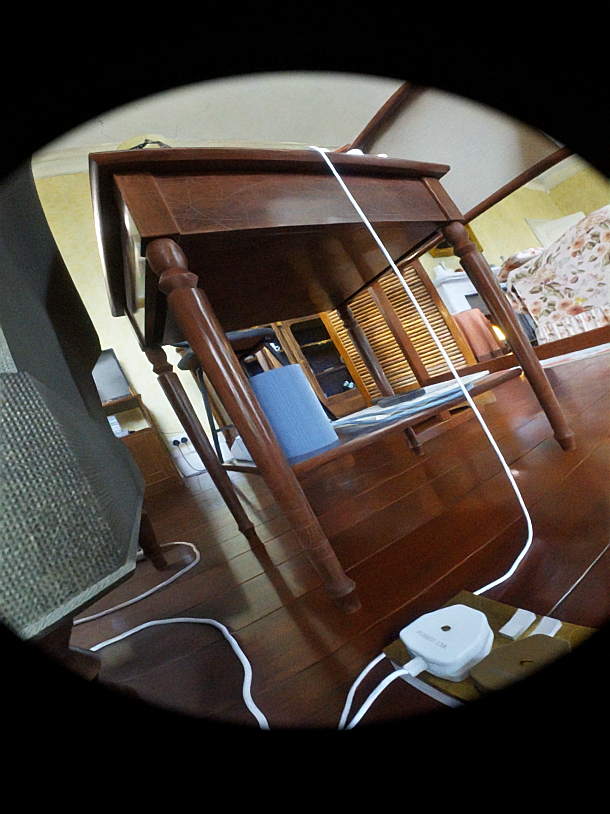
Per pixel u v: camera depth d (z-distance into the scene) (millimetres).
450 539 407
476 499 493
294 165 411
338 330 1396
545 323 2194
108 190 343
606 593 219
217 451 1770
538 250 2095
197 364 1691
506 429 809
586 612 210
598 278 1825
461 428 996
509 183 682
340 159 429
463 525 430
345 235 472
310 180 429
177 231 333
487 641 186
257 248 427
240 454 582
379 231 494
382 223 469
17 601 88
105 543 126
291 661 277
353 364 1390
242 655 298
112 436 440
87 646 390
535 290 2138
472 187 746
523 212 5679
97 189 337
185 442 2557
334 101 2984
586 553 280
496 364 823
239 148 363
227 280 493
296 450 421
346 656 264
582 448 520
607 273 1774
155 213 328
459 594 255
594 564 263
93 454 183
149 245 329
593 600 219
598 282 1836
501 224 5202
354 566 423
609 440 506
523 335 530
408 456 889
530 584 273
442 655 174
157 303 580
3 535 94
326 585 330
